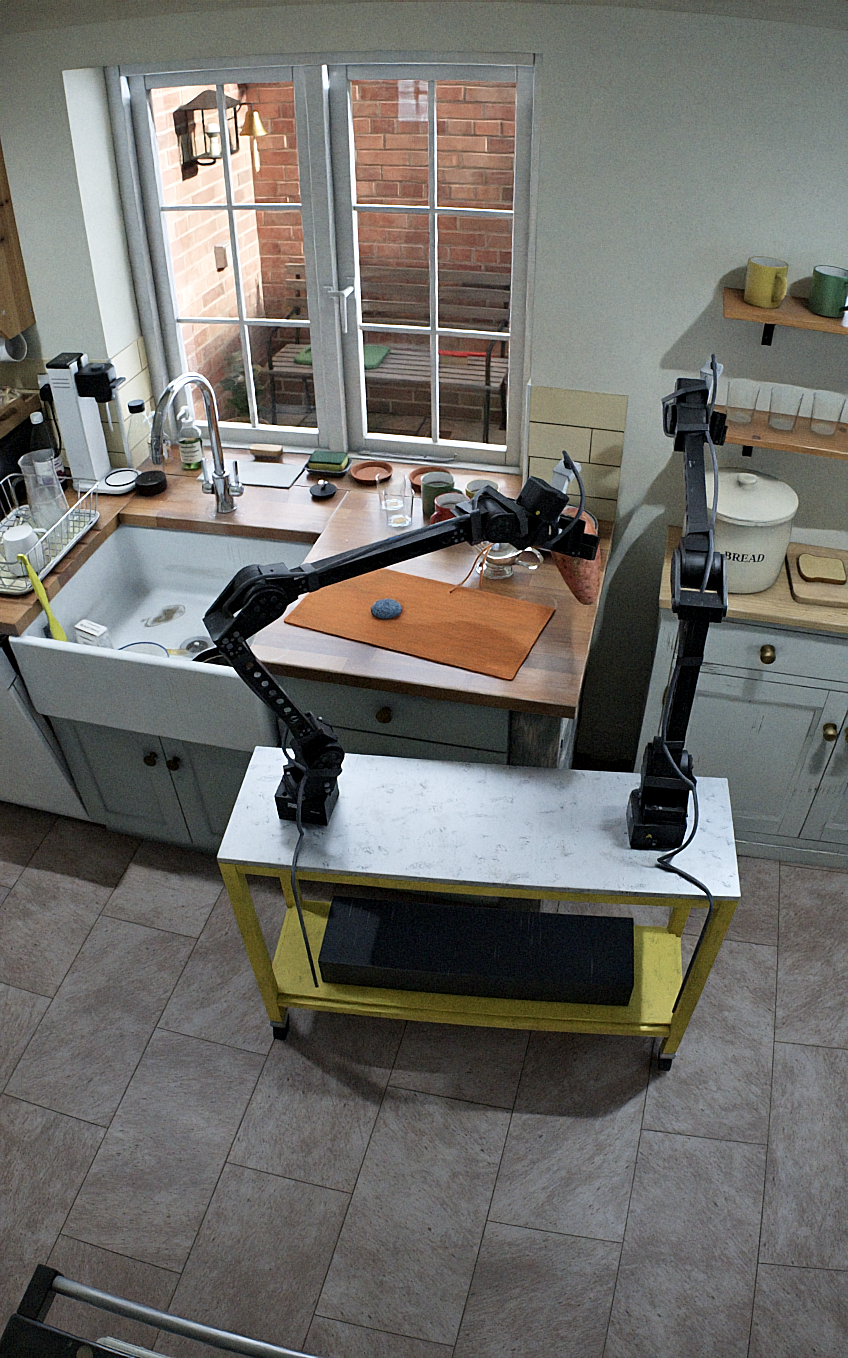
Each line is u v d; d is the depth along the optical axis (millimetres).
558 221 1970
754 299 1879
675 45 1658
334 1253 1848
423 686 1971
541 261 2041
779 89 1671
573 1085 2177
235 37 1803
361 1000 2126
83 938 2476
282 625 2115
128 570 2611
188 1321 1014
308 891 2626
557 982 2061
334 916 2190
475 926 2173
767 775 2506
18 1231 1832
